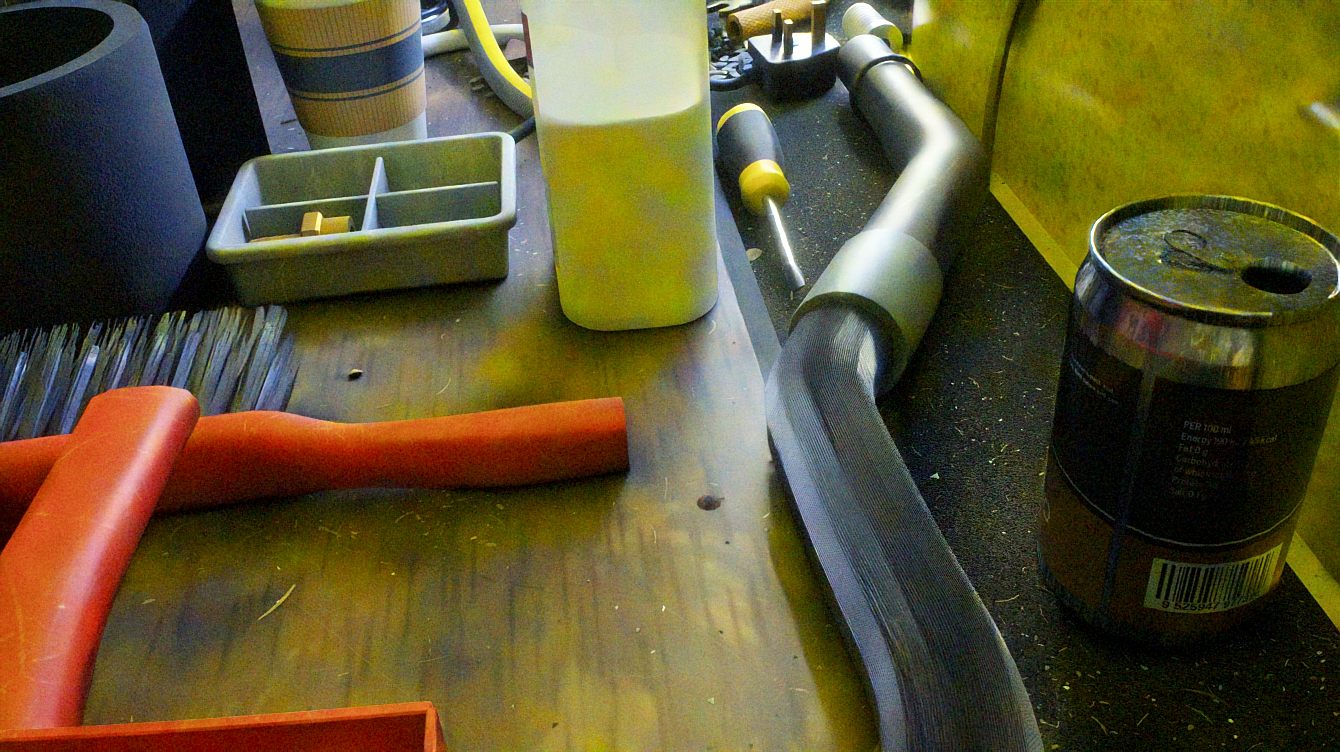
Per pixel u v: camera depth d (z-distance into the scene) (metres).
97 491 0.301
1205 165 0.413
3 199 0.422
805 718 0.309
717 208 0.564
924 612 0.291
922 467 0.410
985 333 0.477
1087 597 0.329
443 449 0.379
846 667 0.323
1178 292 0.282
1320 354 0.274
